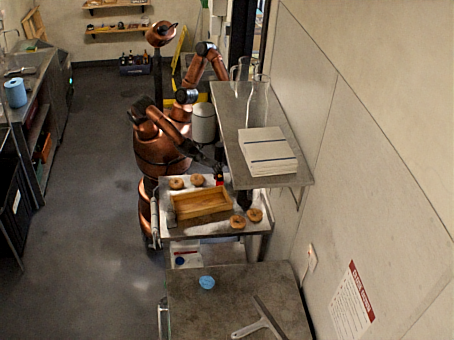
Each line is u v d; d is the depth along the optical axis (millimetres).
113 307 2626
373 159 1021
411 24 790
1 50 3311
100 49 5069
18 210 2770
